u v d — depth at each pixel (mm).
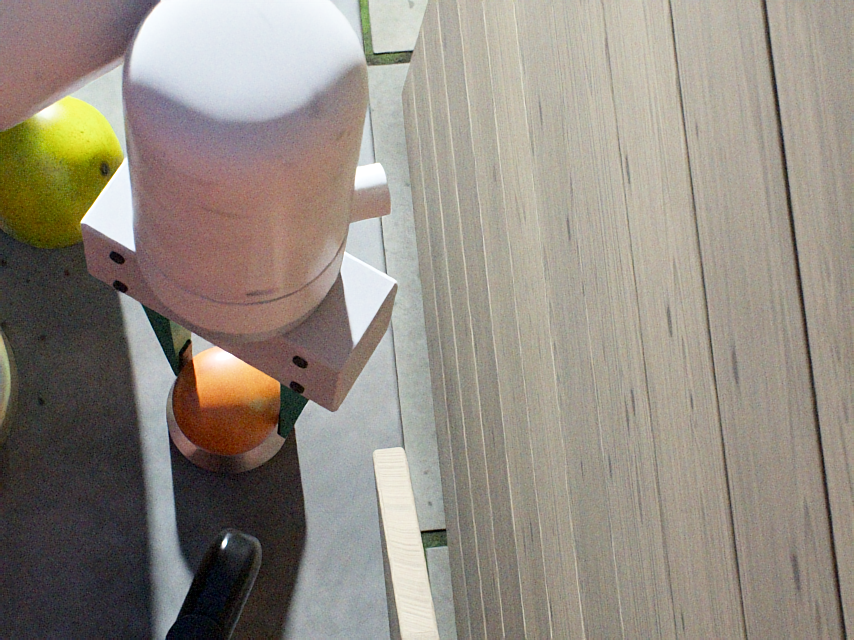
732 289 669
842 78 530
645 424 838
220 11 588
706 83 679
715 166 677
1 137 862
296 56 585
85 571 905
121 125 933
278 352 723
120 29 609
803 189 576
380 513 899
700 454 740
